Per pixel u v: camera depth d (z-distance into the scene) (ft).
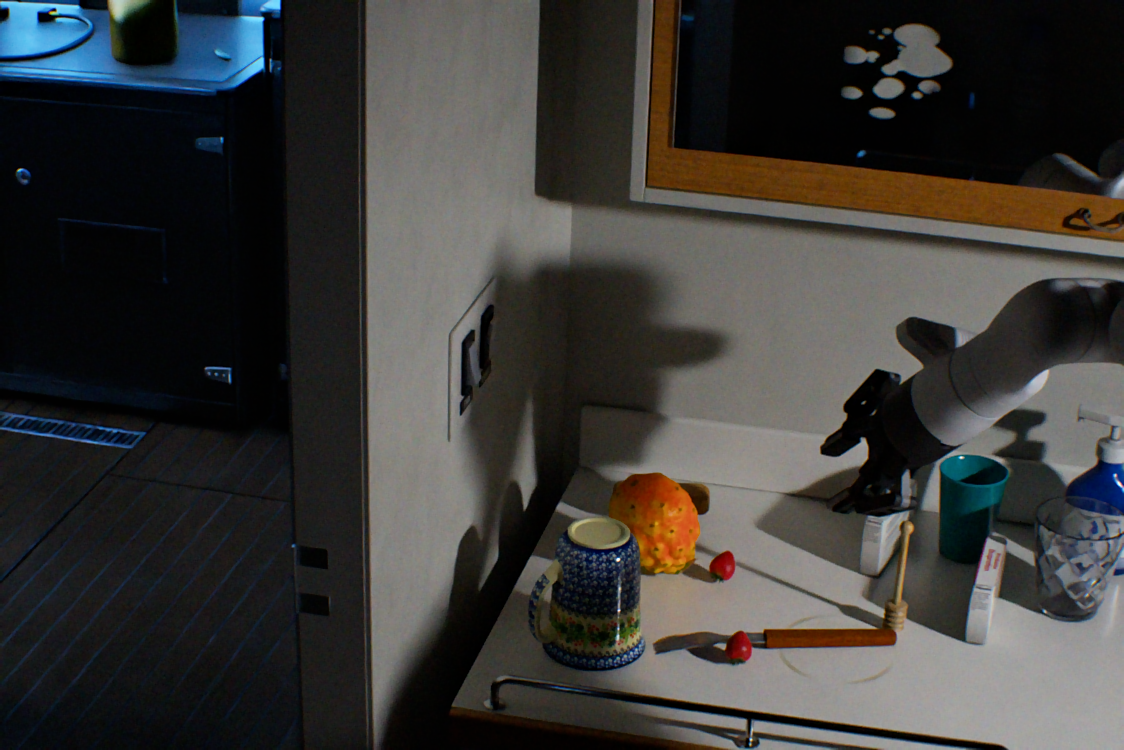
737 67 5.667
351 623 5.004
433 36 4.867
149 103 12.533
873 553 6.100
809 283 6.361
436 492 5.453
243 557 11.847
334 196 4.539
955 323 6.296
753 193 5.819
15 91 12.726
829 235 6.280
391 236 4.743
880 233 6.237
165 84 12.412
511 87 5.704
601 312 6.573
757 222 6.320
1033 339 5.088
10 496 12.445
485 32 5.344
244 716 10.287
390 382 4.889
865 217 5.766
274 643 10.967
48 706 10.277
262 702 10.417
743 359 6.521
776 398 6.549
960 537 6.187
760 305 6.431
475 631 6.117
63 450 13.077
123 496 12.508
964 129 5.580
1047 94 5.480
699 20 5.637
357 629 5.007
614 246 6.469
